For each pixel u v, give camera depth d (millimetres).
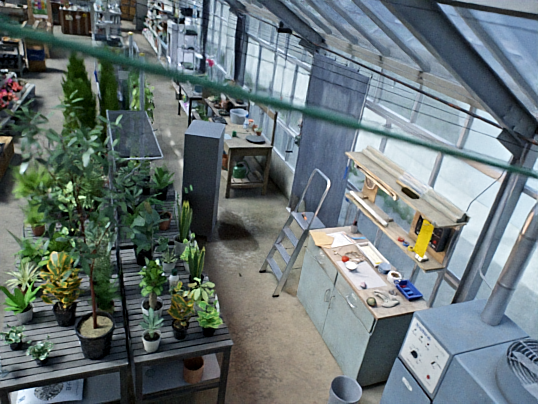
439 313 2773
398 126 4080
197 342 2985
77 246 2225
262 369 3720
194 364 3226
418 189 3309
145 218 3362
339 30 4545
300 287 4428
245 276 4796
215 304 3045
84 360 2741
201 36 10372
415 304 3404
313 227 4374
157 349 2890
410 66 3841
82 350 2740
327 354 3959
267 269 4956
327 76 4906
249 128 6701
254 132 6570
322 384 3663
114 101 6675
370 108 4473
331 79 4763
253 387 3550
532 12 1568
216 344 2991
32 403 2781
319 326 4085
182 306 2894
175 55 11141
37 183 4094
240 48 7527
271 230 5701
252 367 3725
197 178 4909
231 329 4079
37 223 3782
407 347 2840
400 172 3548
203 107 8502
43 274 2710
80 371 2668
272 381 3625
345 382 3455
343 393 3499
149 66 564
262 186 6451
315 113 682
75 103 6054
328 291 3887
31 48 10646
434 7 2090
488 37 2267
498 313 2690
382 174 3573
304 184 5568
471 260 3260
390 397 3027
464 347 2534
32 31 502
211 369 3260
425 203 3193
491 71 2385
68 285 2902
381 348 3454
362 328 3409
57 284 2897
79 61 6525
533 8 1572
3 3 14413
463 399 2423
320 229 4222
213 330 3010
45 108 8629
